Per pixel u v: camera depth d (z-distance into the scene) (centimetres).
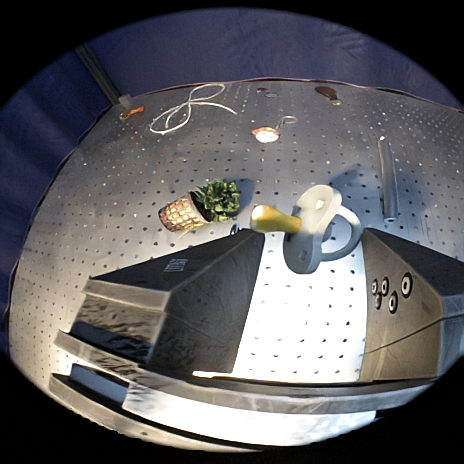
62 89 39.3
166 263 6.8
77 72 41.7
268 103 45.8
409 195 30.5
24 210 40.8
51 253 36.9
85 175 44.8
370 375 5.7
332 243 29.6
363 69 39.7
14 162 34.6
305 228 11.1
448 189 29.5
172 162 41.0
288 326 25.8
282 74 50.1
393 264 6.4
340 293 26.5
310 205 11.5
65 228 38.8
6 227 35.0
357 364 21.6
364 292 25.9
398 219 29.3
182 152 41.8
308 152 37.1
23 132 34.8
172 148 42.9
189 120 46.8
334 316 25.3
